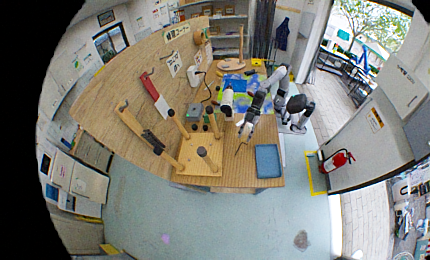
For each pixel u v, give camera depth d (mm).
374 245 662
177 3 1041
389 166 465
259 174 511
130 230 763
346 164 993
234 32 1792
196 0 954
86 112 85
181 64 499
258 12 1234
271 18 1319
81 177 430
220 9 1360
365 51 1597
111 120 169
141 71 248
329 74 2936
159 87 368
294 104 377
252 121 517
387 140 505
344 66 3142
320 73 2854
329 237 931
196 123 635
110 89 147
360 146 814
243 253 885
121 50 1176
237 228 1034
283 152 1493
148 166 330
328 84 2555
